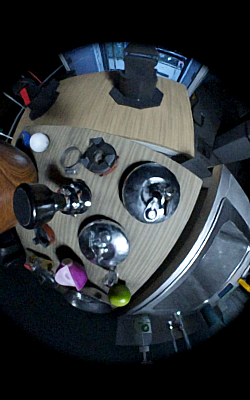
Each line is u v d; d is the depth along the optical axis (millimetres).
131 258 162
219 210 115
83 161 109
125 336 113
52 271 188
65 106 201
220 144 651
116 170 141
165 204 117
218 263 238
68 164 143
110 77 168
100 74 163
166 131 205
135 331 112
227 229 185
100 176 133
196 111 730
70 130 133
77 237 162
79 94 190
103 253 132
